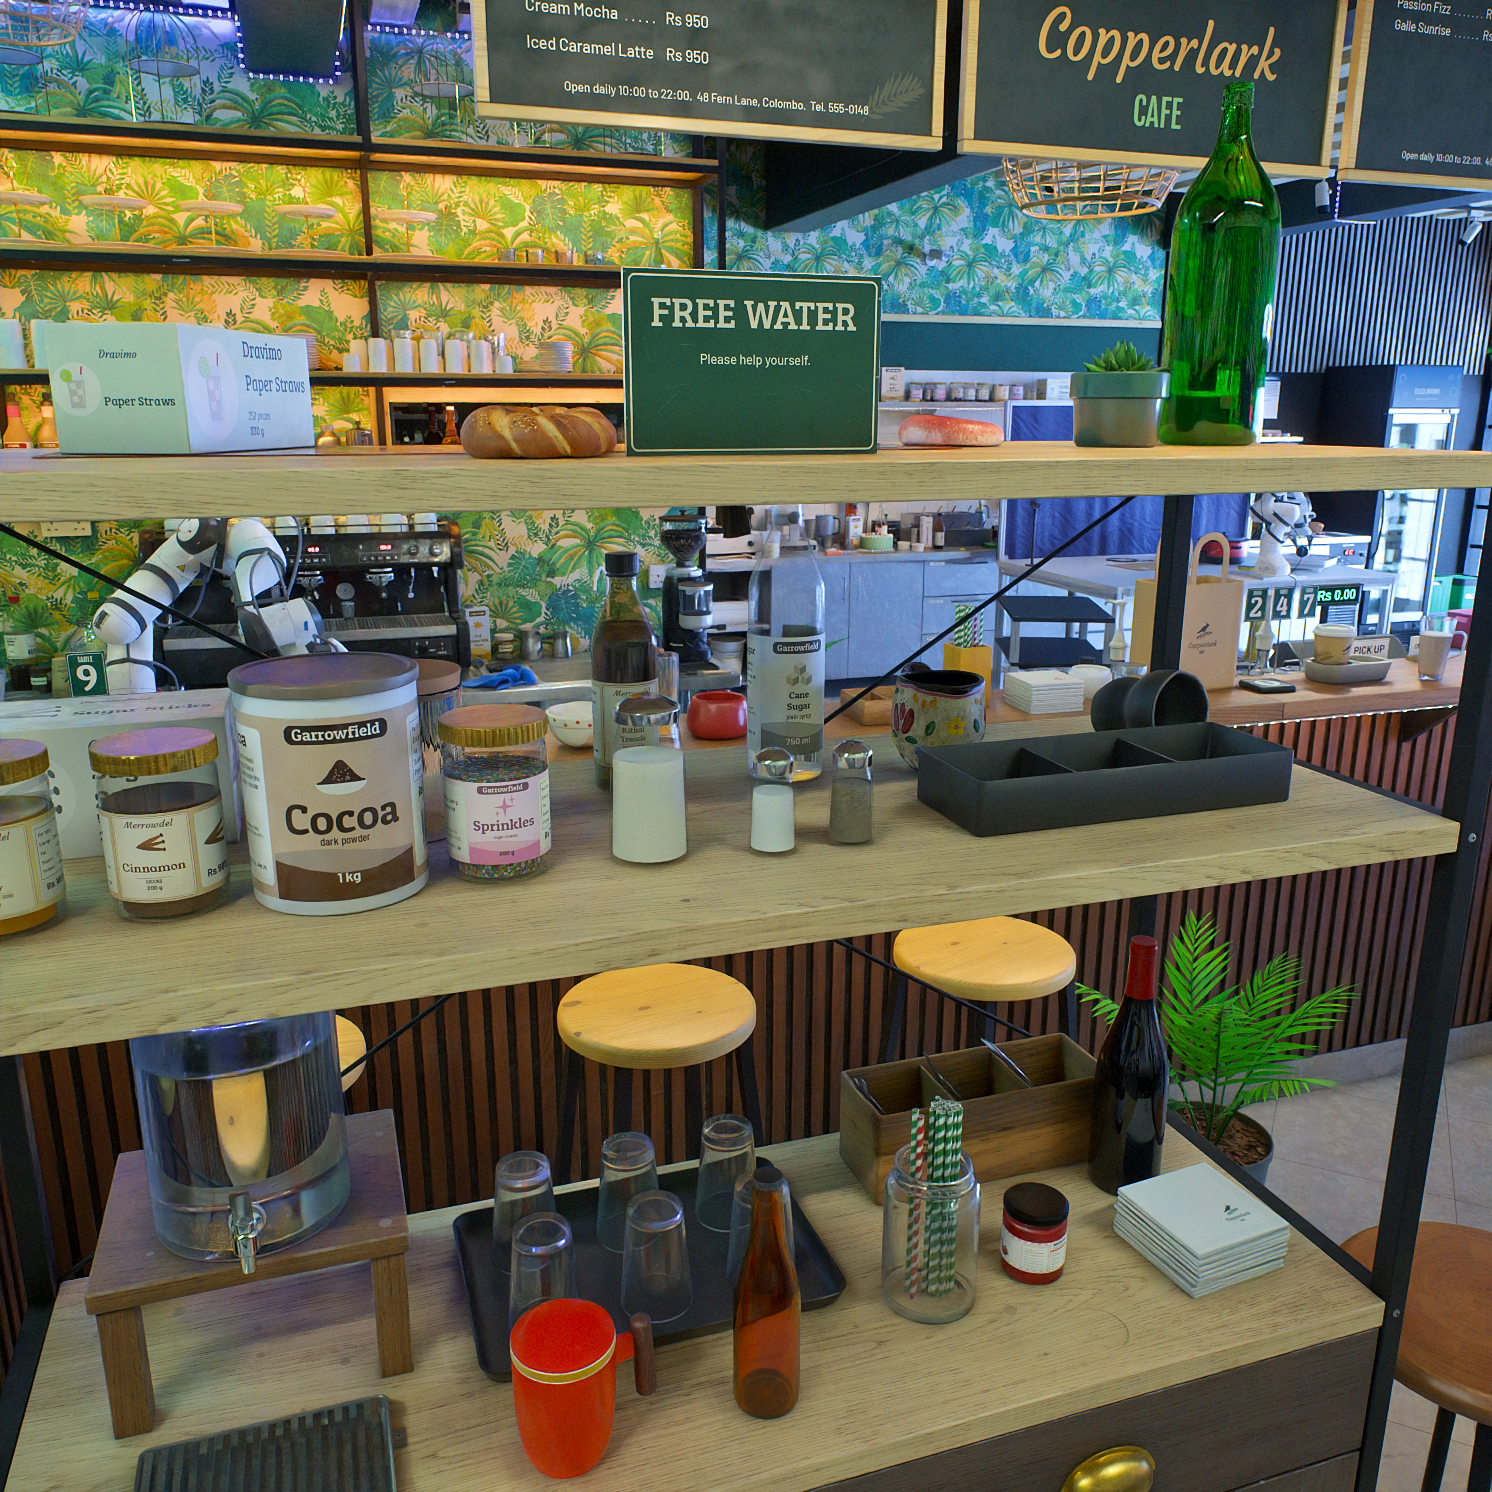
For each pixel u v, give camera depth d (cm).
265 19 351.4
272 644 294.9
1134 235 848.9
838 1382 114.7
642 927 89.2
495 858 96.3
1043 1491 116.0
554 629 482.8
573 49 192.7
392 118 422.2
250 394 98.8
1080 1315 123.2
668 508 485.6
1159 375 113.2
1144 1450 118.7
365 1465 103.8
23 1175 121.7
